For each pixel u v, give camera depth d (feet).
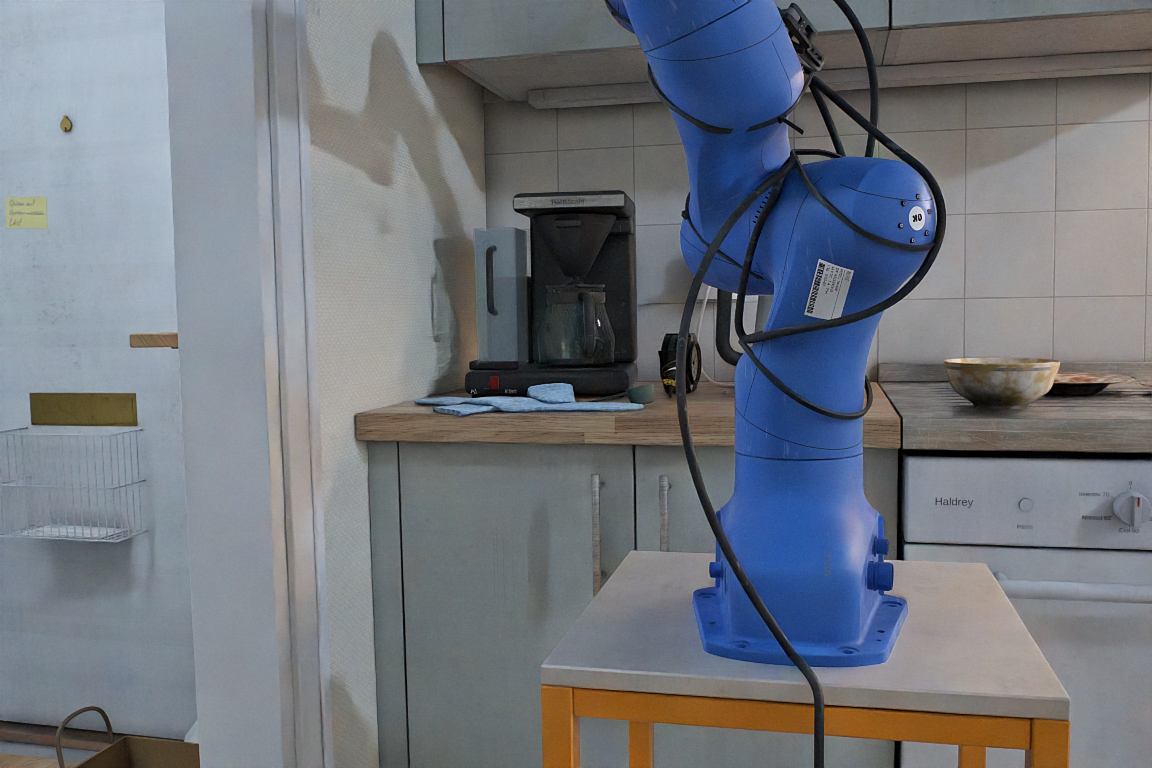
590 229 5.381
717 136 2.652
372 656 4.973
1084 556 4.108
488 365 5.552
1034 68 5.493
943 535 4.220
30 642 8.337
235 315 4.028
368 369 4.928
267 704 4.138
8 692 8.434
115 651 8.143
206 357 4.074
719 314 5.218
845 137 6.058
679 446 4.540
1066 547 4.153
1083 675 4.146
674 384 5.228
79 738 8.153
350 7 4.723
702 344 6.360
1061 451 4.293
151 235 7.755
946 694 2.302
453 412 4.631
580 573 4.697
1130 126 5.688
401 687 4.968
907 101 5.959
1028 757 2.304
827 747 4.491
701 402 5.000
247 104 3.942
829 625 2.537
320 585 4.336
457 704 4.897
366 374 4.907
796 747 4.524
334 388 4.586
